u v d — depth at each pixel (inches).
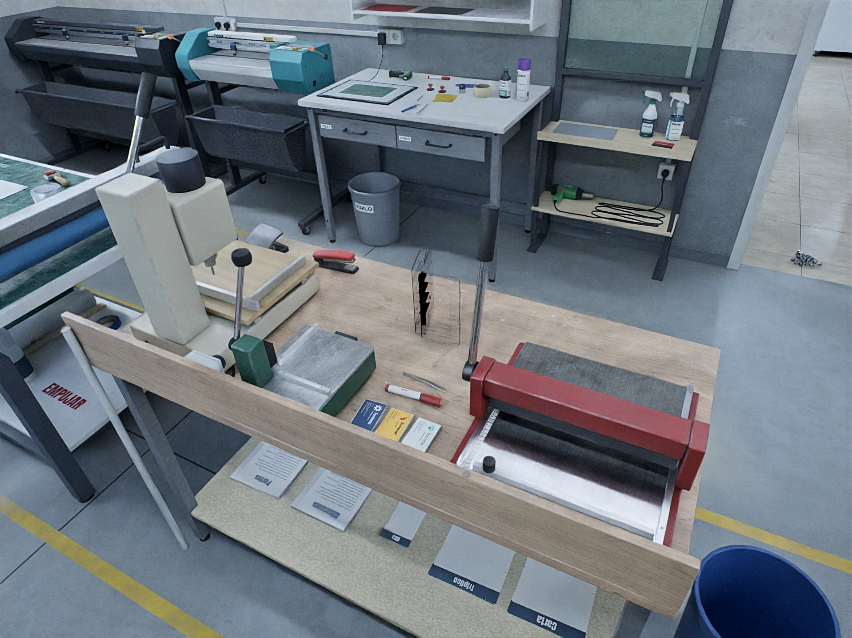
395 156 152.32
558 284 124.14
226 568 74.30
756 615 57.46
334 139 158.63
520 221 145.32
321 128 123.10
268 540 69.65
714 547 74.30
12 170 96.80
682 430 37.77
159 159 48.36
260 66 129.64
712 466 84.56
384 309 60.96
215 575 73.57
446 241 140.74
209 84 144.69
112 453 90.40
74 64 160.97
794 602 52.87
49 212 68.30
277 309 57.54
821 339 106.62
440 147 110.31
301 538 69.73
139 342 49.72
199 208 49.71
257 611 69.69
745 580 56.06
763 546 74.14
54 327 100.98
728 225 122.09
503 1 117.86
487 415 44.88
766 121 107.96
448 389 50.98
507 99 116.10
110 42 158.93
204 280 59.70
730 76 106.60
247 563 74.78
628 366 52.57
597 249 135.32
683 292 120.20
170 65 143.71
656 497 38.40
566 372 48.49
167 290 49.34
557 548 36.96
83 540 78.17
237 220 153.67
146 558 75.76
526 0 115.71
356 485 75.13
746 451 86.52
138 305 123.17
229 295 55.57
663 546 32.90
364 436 40.35
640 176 125.02
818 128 194.75
